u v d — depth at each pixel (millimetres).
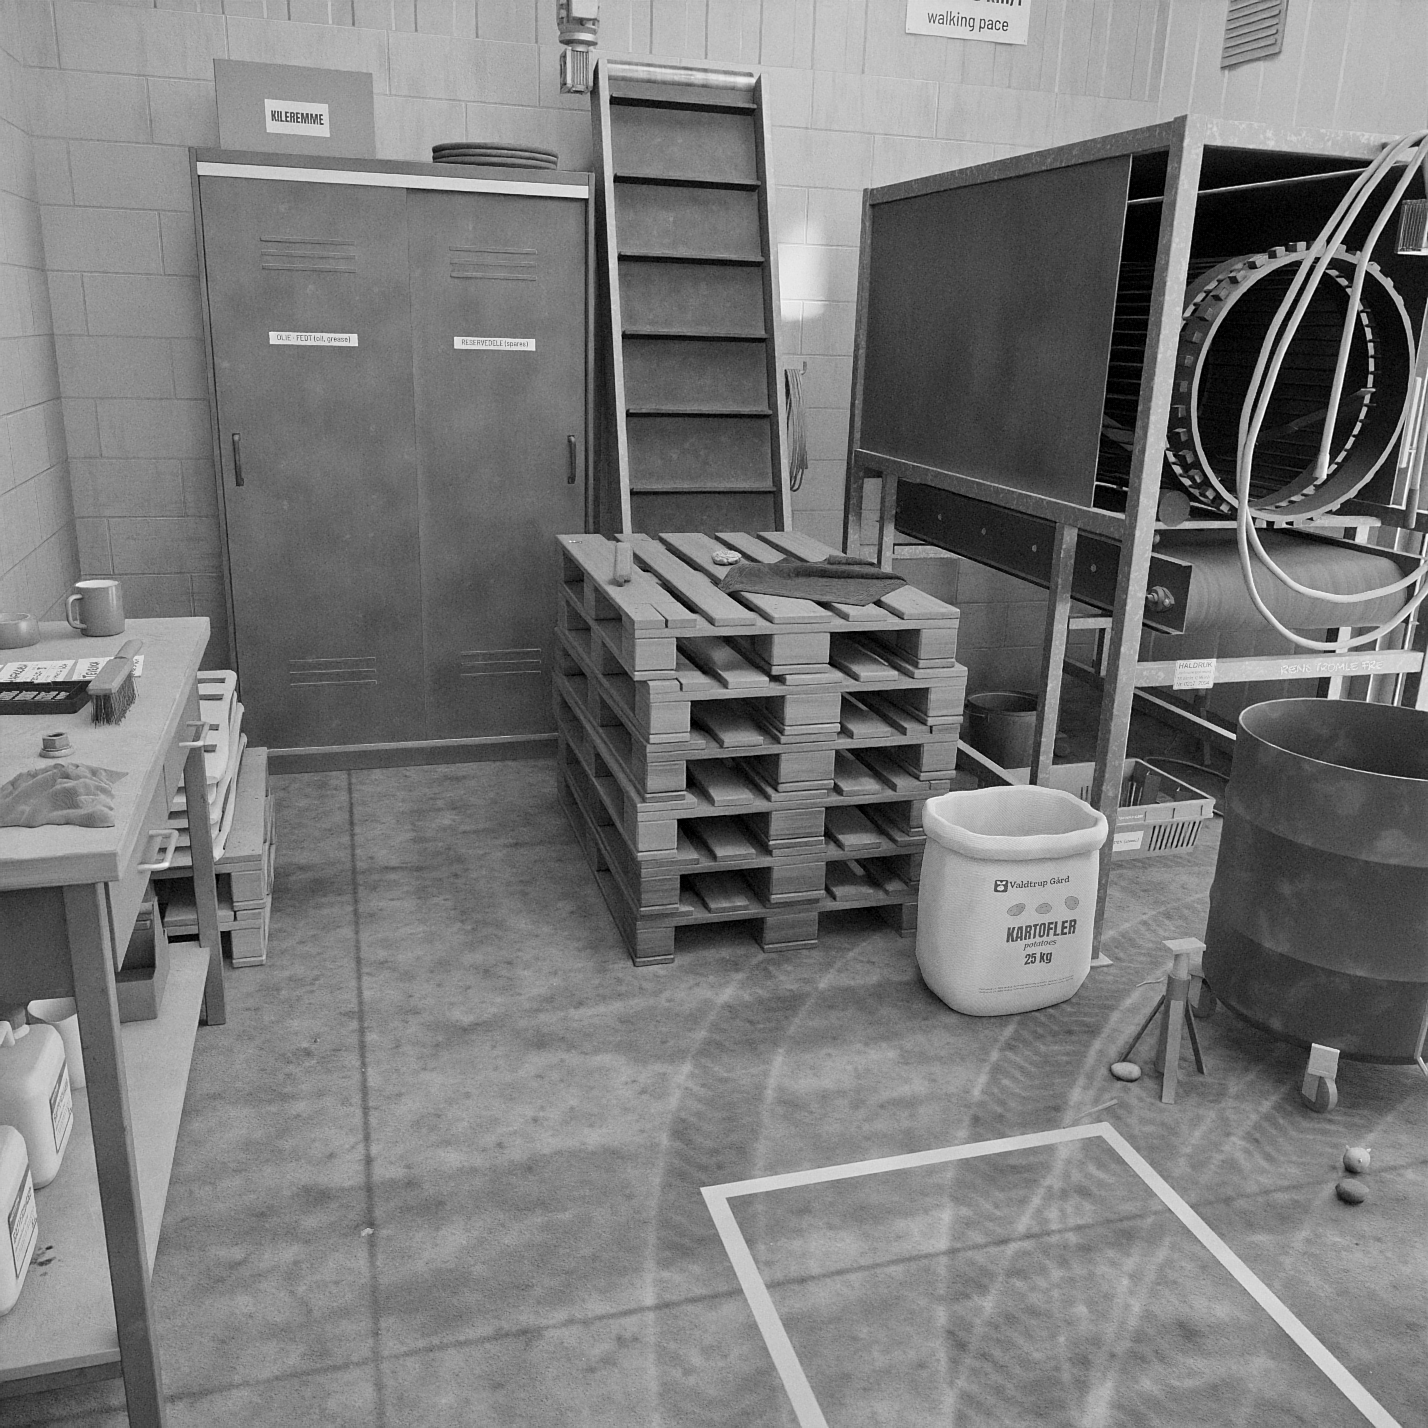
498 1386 1880
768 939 3195
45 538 3923
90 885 1498
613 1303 2046
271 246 3872
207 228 3810
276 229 3862
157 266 4233
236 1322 1982
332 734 4345
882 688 3069
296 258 3900
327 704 4311
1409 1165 2457
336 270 3938
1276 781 2560
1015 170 3316
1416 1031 2532
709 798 3057
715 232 4374
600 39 4418
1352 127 4113
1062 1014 2962
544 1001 2944
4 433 3503
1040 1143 2484
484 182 3982
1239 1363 1967
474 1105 2548
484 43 4320
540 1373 1905
